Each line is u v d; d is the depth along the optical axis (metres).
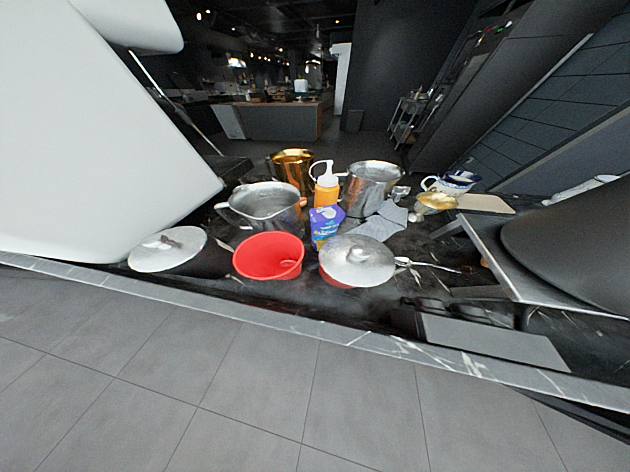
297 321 0.139
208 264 0.221
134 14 0.171
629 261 0.119
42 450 0.623
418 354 0.121
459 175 0.391
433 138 1.750
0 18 0.112
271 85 11.241
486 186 1.526
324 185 0.249
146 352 0.848
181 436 0.642
